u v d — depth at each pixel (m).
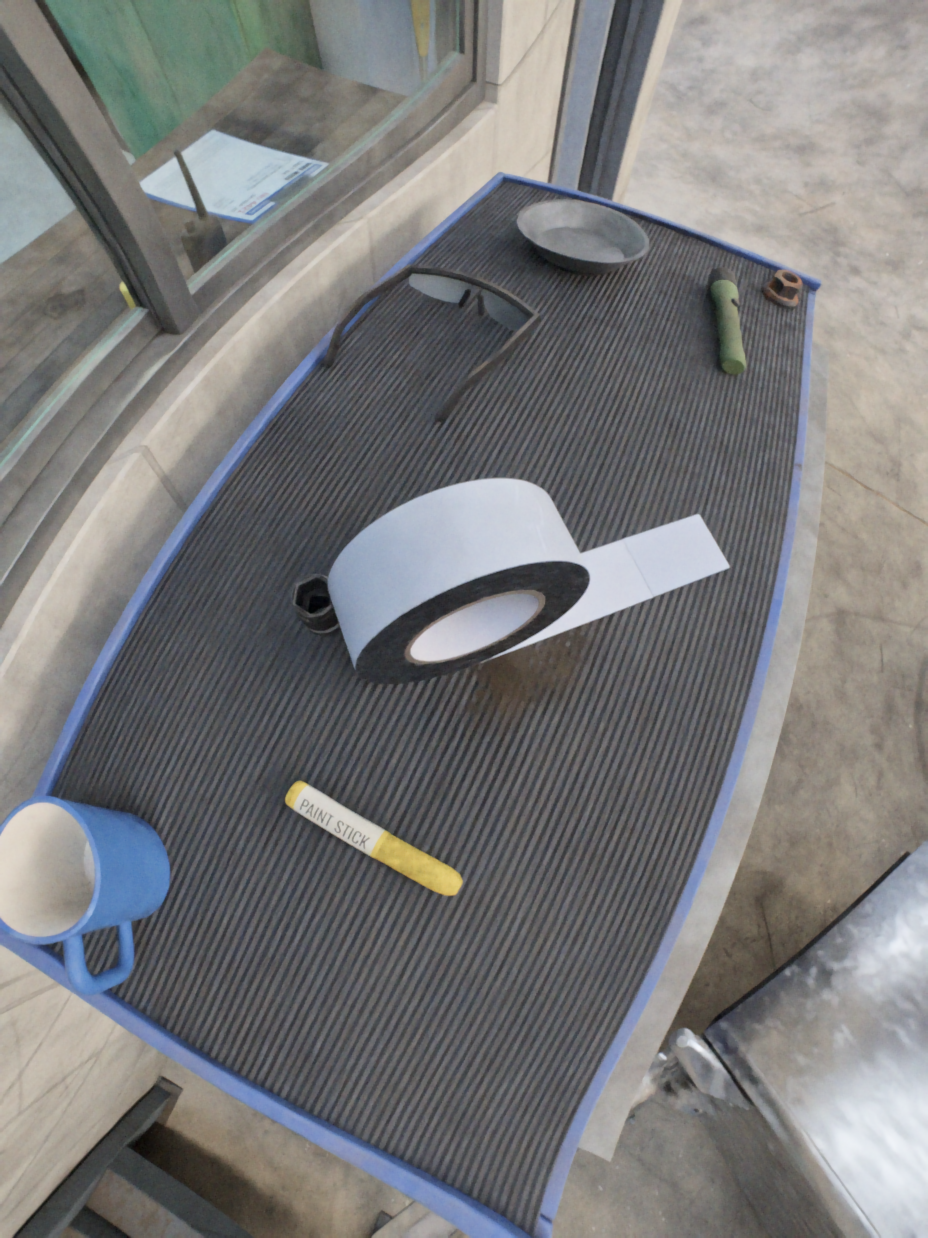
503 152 0.789
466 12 0.598
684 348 0.507
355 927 0.337
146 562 0.526
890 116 2.543
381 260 0.658
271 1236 0.981
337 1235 0.981
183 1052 0.294
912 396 1.857
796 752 1.368
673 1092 0.993
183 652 0.393
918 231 2.241
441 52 0.652
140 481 0.465
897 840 1.283
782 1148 0.531
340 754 0.373
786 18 2.859
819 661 1.453
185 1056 0.293
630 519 0.436
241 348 0.509
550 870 0.352
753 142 2.499
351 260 0.597
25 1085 0.609
